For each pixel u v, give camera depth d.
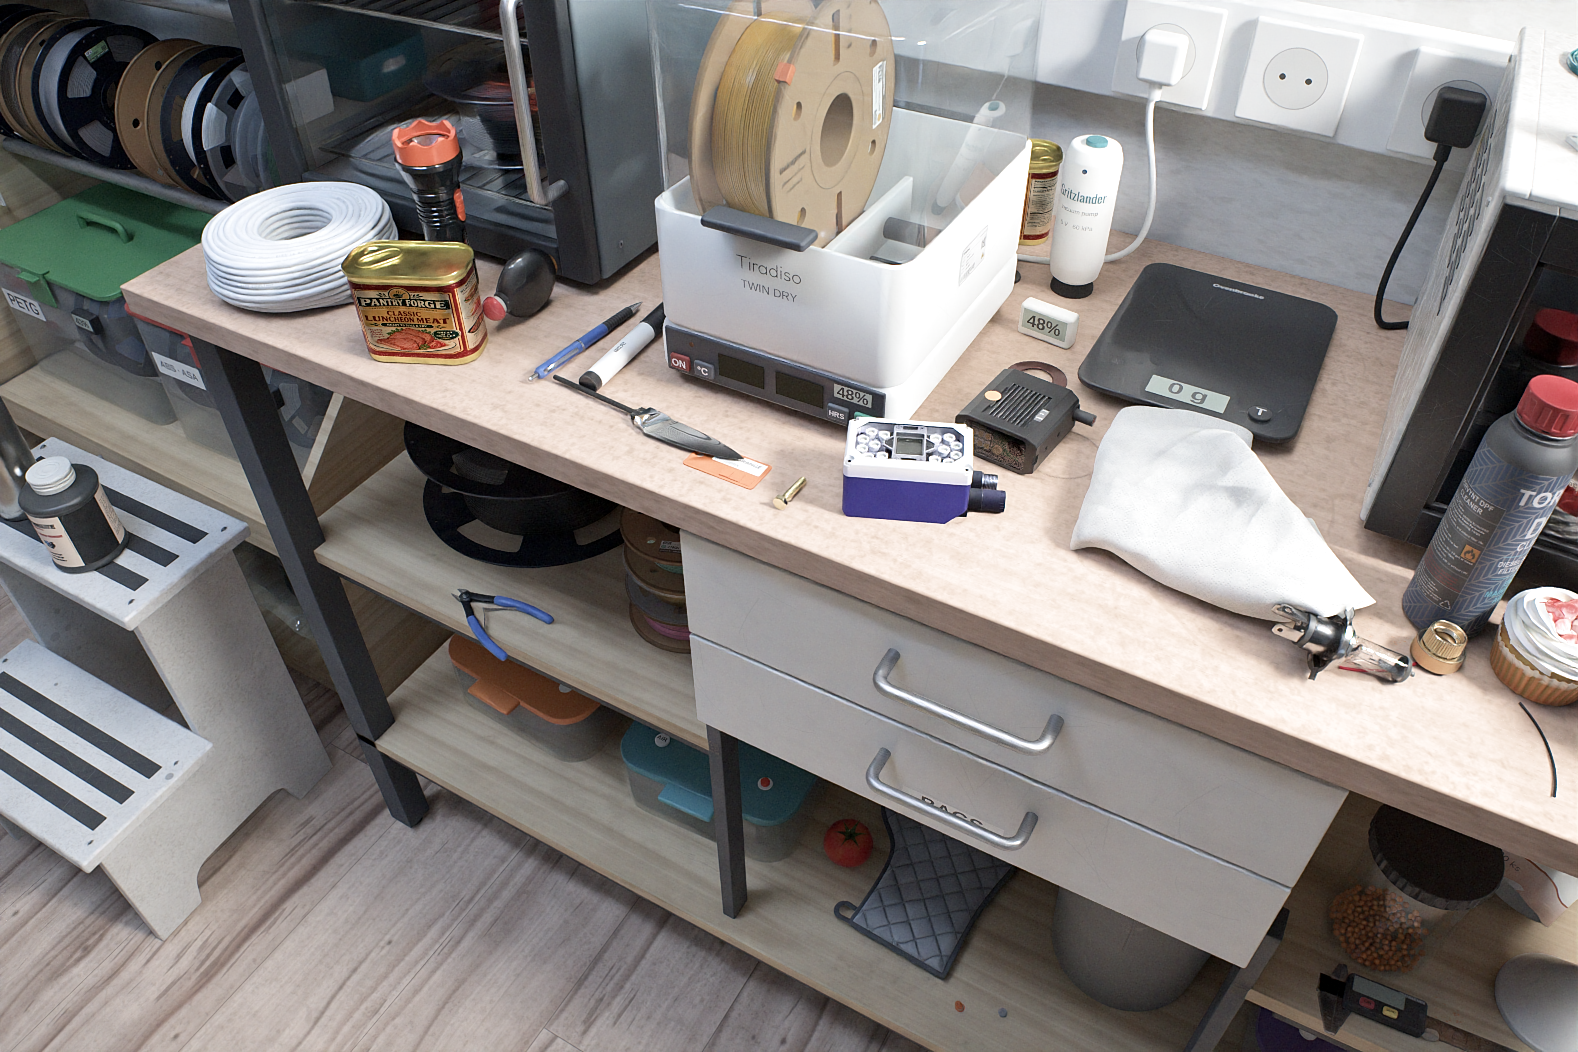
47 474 1.247
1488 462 0.611
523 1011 1.422
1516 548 0.626
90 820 1.341
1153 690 0.667
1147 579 0.726
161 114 1.361
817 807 1.396
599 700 1.149
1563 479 0.593
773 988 1.446
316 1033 1.397
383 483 1.350
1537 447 0.588
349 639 1.364
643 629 1.165
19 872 1.563
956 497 0.750
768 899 1.303
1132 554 0.717
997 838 0.800
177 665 1.372
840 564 0.742
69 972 1.451
